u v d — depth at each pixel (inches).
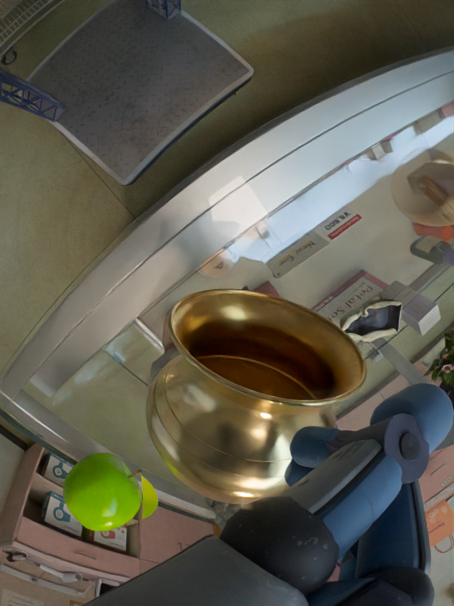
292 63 30.19
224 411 4.36
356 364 5.08
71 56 19.55
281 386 8.15
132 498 7.75
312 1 23.65
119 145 27.31
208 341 6.80
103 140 26.54
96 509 6.75
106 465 8.09
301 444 3.18
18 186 31.42
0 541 26.64
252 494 4.15
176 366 5.72
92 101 23.70
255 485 4.13
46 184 32.68
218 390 4.28
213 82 25.49
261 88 31.96
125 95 24.33
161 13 18.49
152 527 55.61
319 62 30.30
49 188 33.10
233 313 6.72
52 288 40.33
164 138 28.04
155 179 36.28
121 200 36.68
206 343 6.91
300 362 6.95
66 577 30.06
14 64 20.65
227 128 34.45
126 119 25.92
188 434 4.48
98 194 35.48
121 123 26.03
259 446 4.29
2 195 31.18
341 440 2.91
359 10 24.36
